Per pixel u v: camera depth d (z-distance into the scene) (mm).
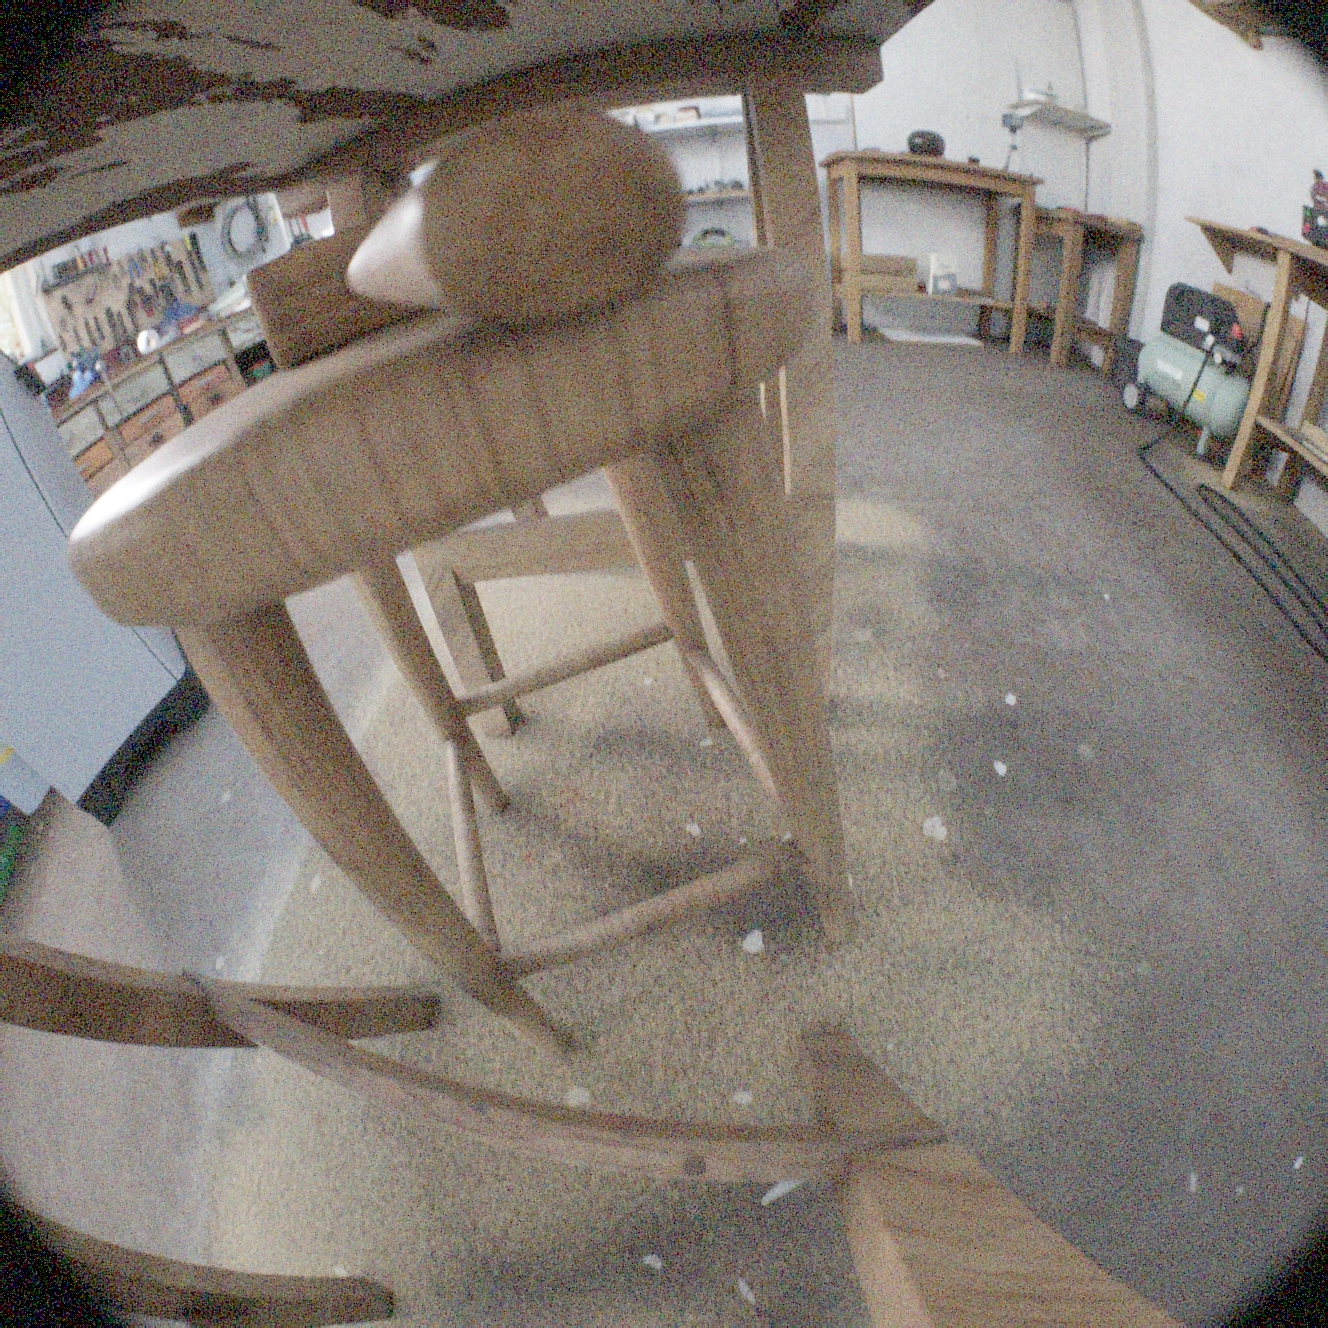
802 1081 303
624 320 67
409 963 440
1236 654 539
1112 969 329
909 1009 362
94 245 809
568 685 695
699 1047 369
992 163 1374
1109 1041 282
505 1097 187
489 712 623
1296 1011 188
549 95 256
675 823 533
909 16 146
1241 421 817
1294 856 309
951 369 1565
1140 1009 290
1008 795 489
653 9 163
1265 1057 179
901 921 422
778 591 159
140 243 1090
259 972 420
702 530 146
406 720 687
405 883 180
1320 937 224
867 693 618
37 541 380
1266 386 639
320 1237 200
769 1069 347
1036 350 1848
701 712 634
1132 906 365
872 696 614
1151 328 1325
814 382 390
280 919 473
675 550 363
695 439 125
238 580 62
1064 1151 224
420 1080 173
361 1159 280
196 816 591
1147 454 1036
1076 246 1230
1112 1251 120
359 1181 262
